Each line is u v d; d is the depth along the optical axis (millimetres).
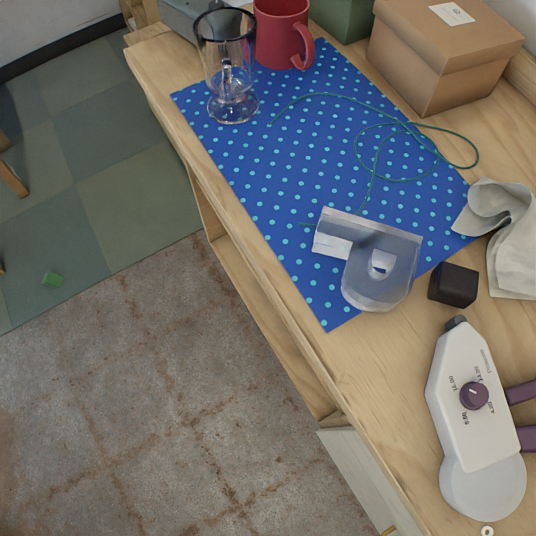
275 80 584
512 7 530
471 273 418
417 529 532
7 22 1639
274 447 1200
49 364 1302
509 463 342
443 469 363
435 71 476
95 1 1808
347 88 577
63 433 1209
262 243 477
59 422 1224
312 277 457
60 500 1121
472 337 392
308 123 548
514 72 576
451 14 484
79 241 1487
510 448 346
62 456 1179
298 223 481
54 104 1793
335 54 609
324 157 524
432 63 474
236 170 516
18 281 1422
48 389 1267
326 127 545
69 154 1660
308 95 567
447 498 349
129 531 1091
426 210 491
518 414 392
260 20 521
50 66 1917
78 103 1787
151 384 1280
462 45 456
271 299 888
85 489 1139
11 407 1238
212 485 1154
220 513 1119
